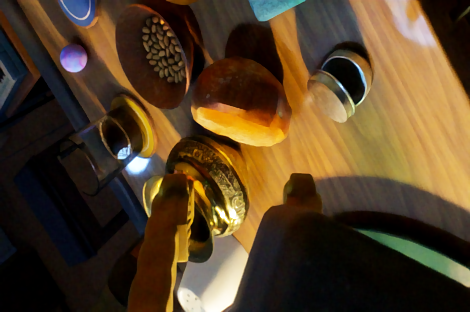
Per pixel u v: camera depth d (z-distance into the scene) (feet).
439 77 1.052
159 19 1.494
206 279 1.696
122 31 1.520
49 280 13.461
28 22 2.058
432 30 1.020
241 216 1.417
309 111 1.319
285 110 1.198
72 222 6.574
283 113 1.184
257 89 1.148
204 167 1.367
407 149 1.180
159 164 1.908
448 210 1.183
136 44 1.580
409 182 1.218
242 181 1.399
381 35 1.093
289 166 1.460
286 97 1.243
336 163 1.340
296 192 0.686
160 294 0.472
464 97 1.038
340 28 1.150
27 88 4.004
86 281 11.901
